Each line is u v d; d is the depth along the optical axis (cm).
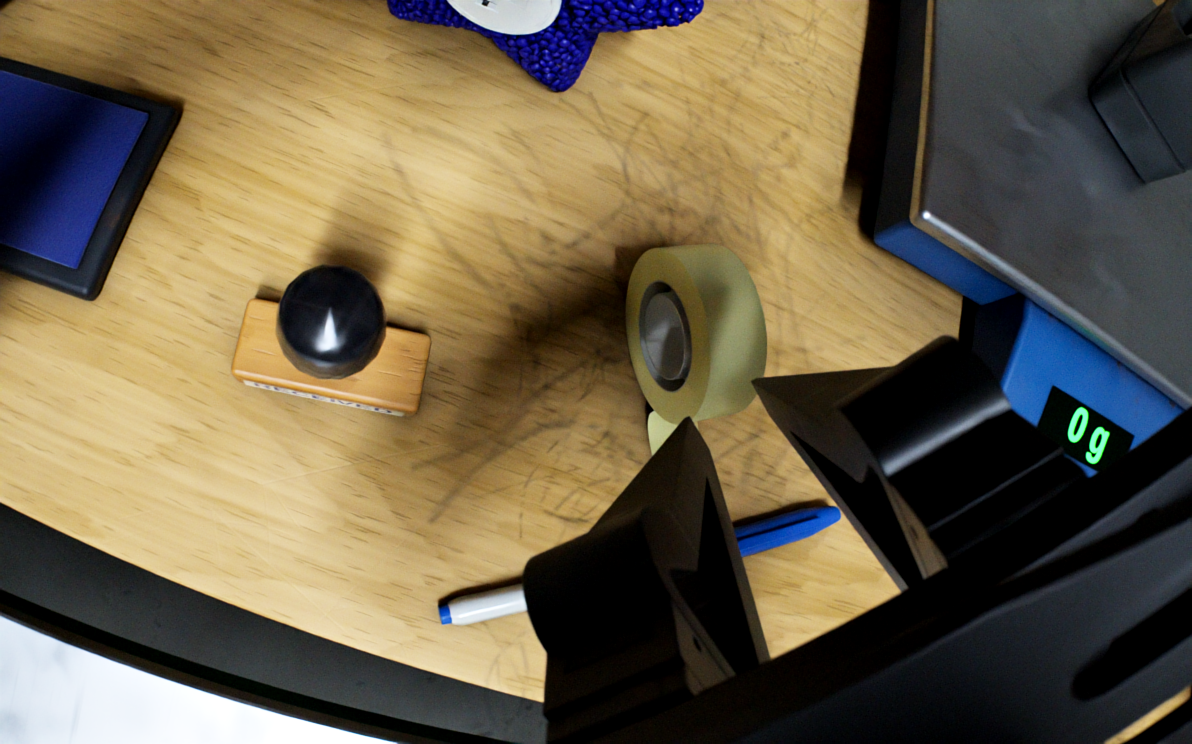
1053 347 27.3
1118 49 33.1
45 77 19.6
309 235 22.5
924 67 26.8
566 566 9.9
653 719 7.7
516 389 23.7
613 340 25.2
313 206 22.8
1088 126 29.6
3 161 18.5
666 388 23.1
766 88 29.9
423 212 23.9
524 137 25.7
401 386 21.0
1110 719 5.4
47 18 20.7
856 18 33.1
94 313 19.8
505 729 103.2
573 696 8.5
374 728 27.0
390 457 22.0
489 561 22.3
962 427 8.7
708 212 27.5
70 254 18.8
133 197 20.2
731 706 7.2
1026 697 5.2
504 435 23.3
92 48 21.1
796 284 28.2
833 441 10.9
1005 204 25.7
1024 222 25.9
